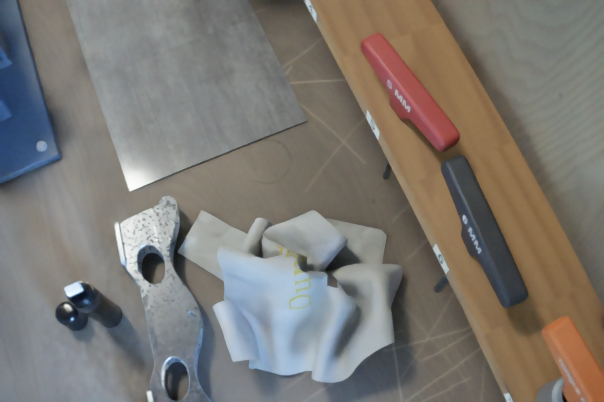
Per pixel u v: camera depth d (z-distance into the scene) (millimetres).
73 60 913
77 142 874
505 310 456
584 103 385
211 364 786
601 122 375
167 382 779
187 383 779
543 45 402
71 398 772
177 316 768
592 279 457
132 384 778
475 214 442
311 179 856
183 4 937
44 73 908
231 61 907
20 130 867
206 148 867
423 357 787
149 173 857
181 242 832
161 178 856
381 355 788
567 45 377
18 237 834
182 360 752
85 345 792
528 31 412
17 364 784
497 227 439
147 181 854
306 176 858
